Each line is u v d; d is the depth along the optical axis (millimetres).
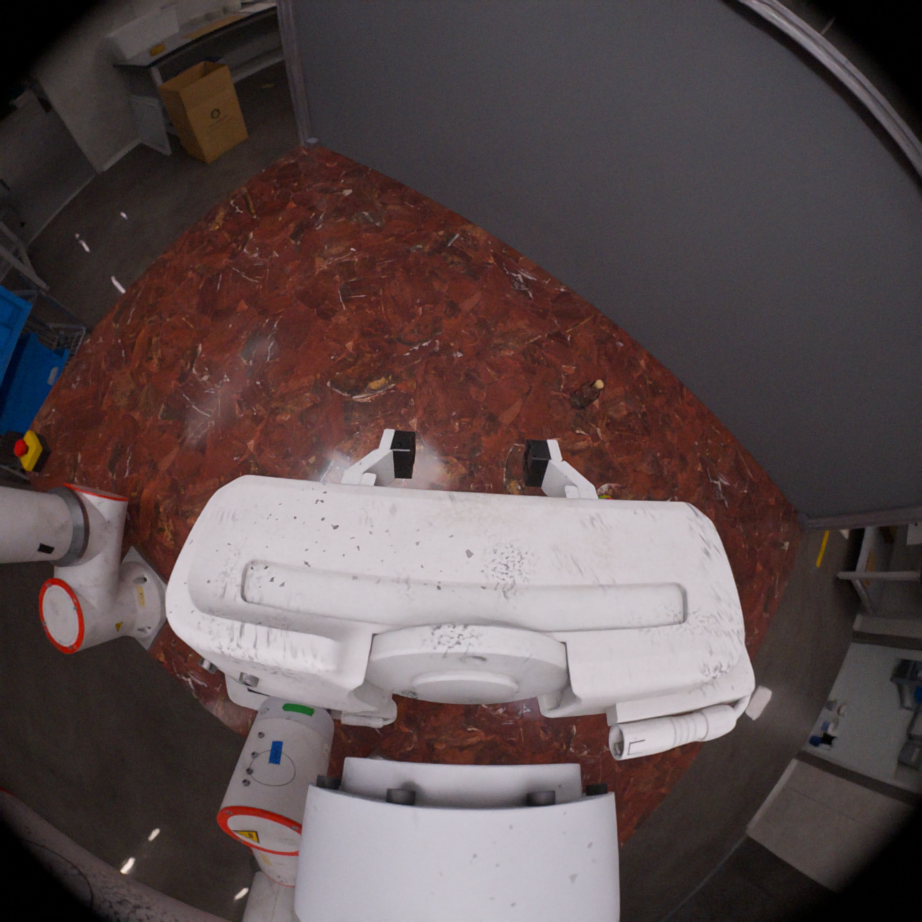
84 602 345
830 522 671
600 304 768
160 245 1479
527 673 90
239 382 648
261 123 1737
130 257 1442
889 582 1545
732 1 129
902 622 1255
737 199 375
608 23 253
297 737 245
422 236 763
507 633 82
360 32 414
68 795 786
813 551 1686
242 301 679
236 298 678
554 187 579
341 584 106
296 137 1731
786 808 1148
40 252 1347
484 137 556
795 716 1467
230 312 671
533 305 764
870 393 407
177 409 620
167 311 651
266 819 161
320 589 104
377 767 61
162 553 567
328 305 701
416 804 52
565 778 61
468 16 327
